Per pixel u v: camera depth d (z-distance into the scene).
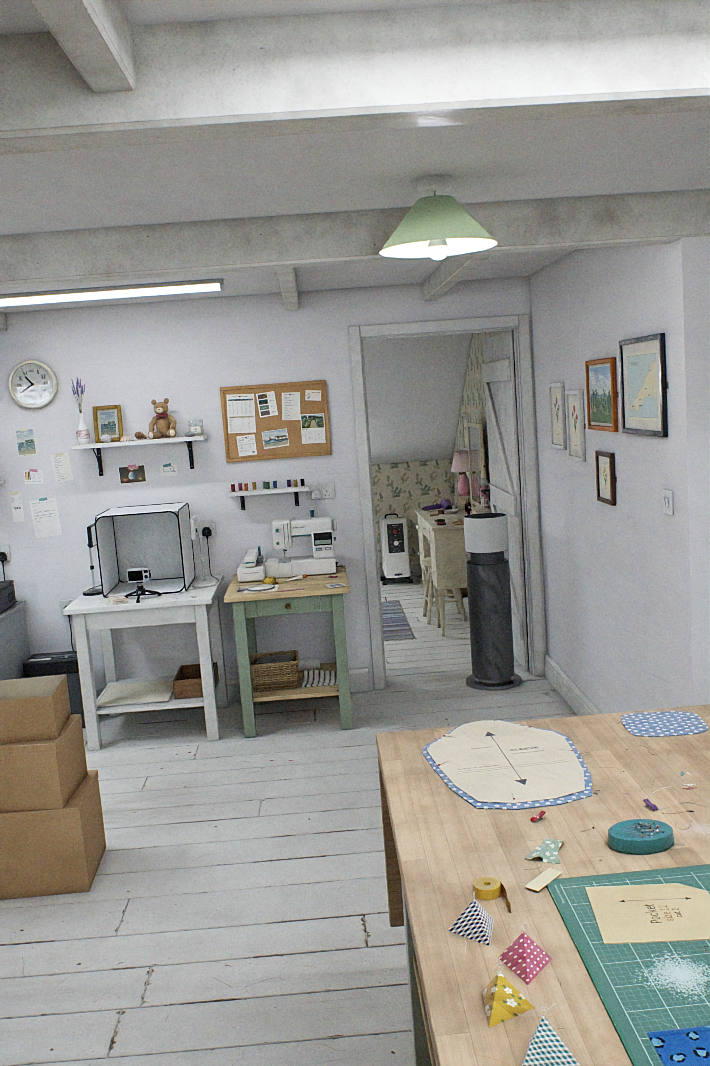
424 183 2.653
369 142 2.252
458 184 2.786
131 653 5.481
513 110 1.539
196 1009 2.708
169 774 4.493
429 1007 1.184
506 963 1.258
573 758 1.927
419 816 1.725
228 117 1.490
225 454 5.334
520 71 1.497
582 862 1.515
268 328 5.264
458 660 6.046
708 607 3.307
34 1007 2.765
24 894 3.410
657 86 1.509
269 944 3.014
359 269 4.506
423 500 8.871
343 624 4.851
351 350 5.283
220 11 1.435
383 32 1.480
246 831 3.833
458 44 1.488
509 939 1.318
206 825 3.914
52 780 3.362
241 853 3.647
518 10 1.484
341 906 3.211
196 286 4.461
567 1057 1.063
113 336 5.234
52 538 5.371
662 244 3.299
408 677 5.762
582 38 1.494
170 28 1.466
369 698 5.414
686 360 3.187
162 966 2.932
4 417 5.268
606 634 4.343
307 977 2.825
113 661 5.365
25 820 3.372
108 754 4.815
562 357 4.729
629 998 1.165
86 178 2.392
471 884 1.473
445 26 1.483
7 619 5.091
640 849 1.523
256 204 2.864
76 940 3.112
